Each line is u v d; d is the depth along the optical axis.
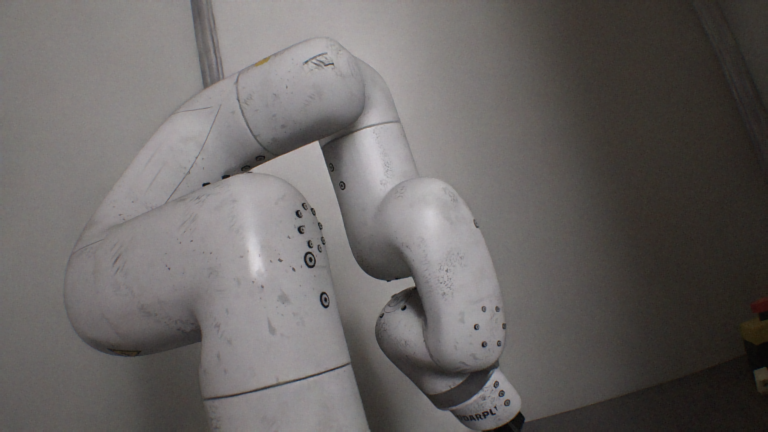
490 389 0.521
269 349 0.257
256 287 0.261
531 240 0.828
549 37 0.844
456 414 0.552
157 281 0.276
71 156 0.651
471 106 0.875
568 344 0.796
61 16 0.685
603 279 0.789
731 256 0.729
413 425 0.858
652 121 0.784
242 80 0.446
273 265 0.266
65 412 0.524
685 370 0.736
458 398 0.514
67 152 0.646
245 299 0.259
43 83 0.630
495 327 0.472
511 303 0.829
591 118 0.814
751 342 0.631
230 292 0.260
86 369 0.574
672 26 0.782
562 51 0.836
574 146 0.819
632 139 0.792
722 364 0.708
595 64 0.818
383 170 0.506
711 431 0.480
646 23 0.796
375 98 0.512
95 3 0.764
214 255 0.265
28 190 0.569
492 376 0.523
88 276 0.296
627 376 0.763
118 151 0.741
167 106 0.884
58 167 0.625
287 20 0.998
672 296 0.753
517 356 0.818
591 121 0.814
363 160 0.506
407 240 0.469
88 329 0.300
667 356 0.747
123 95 0.782
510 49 0.863
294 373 0.258
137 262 0.282
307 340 0.266
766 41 0.613
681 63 0.774
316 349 0.267
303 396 0.256
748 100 0.710
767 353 0.603
